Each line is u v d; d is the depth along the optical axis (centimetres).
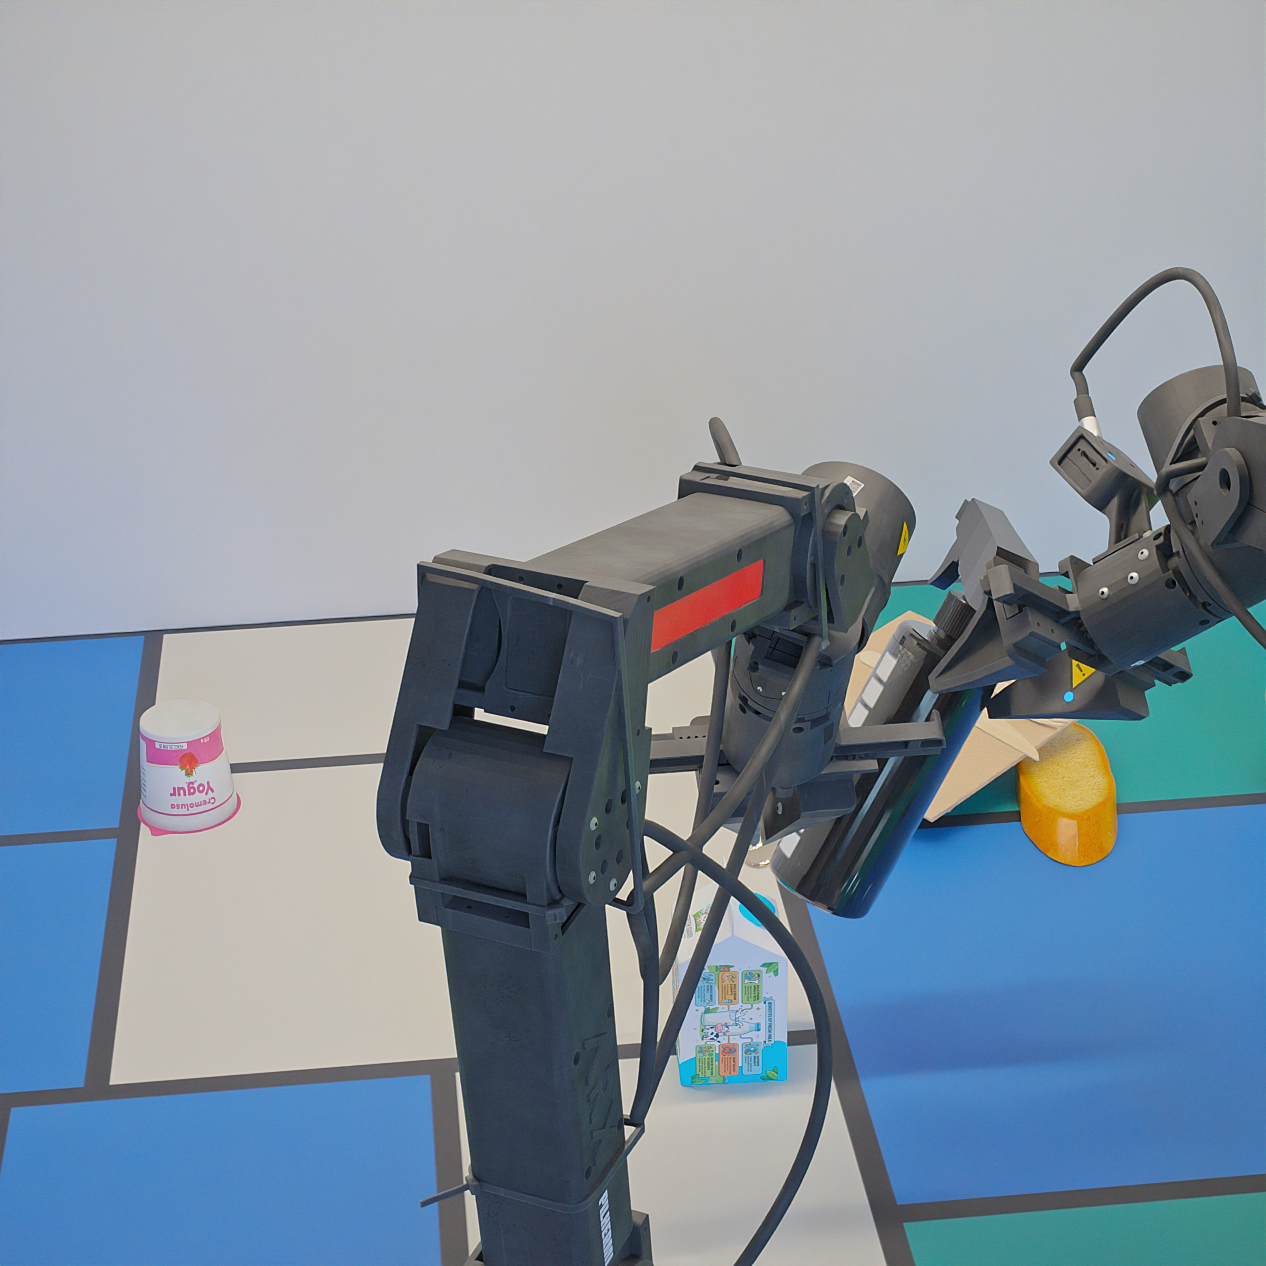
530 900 95.9
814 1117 112.1
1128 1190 138.5
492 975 99.7
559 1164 103.6
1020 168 190.2
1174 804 173.6
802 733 125.1
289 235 186.9
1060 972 156.6
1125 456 140.9
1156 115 189.5
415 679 97.2
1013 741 173.4
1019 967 157.1
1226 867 166.5
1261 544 123.2
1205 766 177.9
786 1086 147.2
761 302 192.8
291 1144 143.5
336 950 160.3
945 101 187.4
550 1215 105.5
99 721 187.0
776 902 164.0
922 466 200.1
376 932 162.0
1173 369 198.6
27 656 196.3
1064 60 186.9
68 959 160.1
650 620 96.1
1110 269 194.4
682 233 189.8
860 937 160.4
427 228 187.7
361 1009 154.7
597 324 192.2
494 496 197.6
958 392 197.6
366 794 177.0
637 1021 153.0
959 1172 140.1
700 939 111.3
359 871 168.3
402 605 200.8
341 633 198.5
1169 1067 148.0
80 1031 153.4
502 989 99.8
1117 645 133.9
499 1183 105.8
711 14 182.8
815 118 187.0
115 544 196.1
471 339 191.8
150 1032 153.1
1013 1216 136.9
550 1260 106.9
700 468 116.4
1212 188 192.4
